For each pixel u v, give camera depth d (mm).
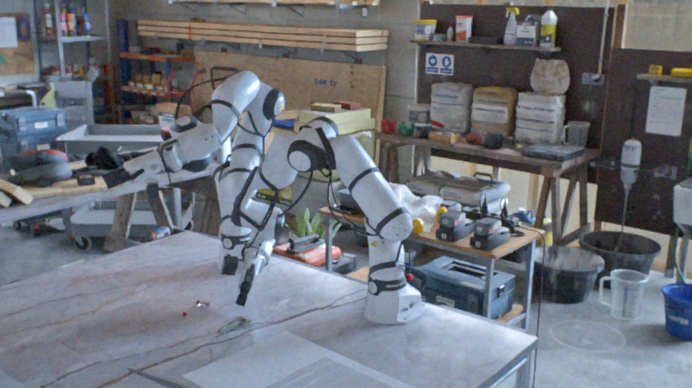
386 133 5622
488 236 3060
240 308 2423
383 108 6396
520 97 5218
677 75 4592
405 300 2344
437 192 5446
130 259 2856
